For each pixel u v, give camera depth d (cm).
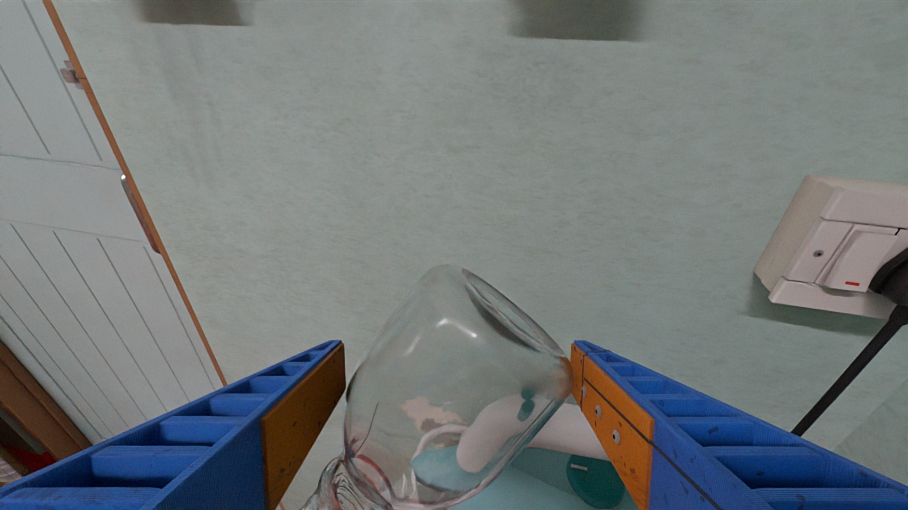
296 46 28.2
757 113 23.8
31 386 91.5
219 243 41.3
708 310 31.9
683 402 8.3
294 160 33.5
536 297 35.3
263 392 9.4
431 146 29.9
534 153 28.3
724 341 33.1
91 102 36.7
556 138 27.4
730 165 25.7
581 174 28.4
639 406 8.1
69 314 72.9
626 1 22.4
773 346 32.3
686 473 6.5
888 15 20.2
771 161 25.0
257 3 27.2
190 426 7.2
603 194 28.8
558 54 24.6
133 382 82.0
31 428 93.7
